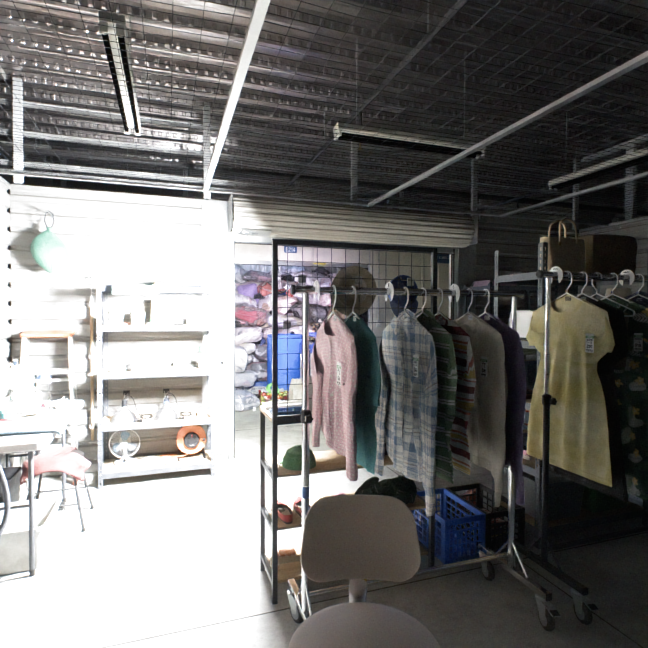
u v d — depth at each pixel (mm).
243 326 7987
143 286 3648
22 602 2214
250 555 2650
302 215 4244
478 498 3087
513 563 2247
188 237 4223
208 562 2574
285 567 2347
